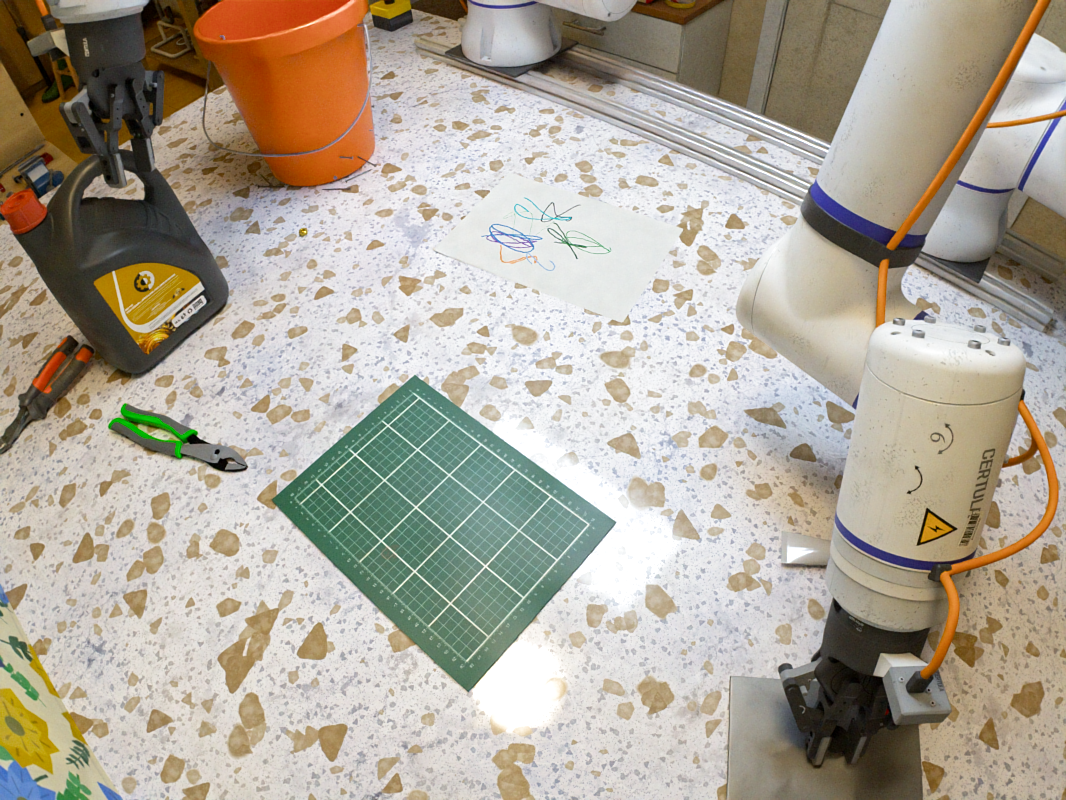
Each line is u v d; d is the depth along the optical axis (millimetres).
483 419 721
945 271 828
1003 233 793
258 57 767
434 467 684
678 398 730
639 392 736
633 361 763
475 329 800
